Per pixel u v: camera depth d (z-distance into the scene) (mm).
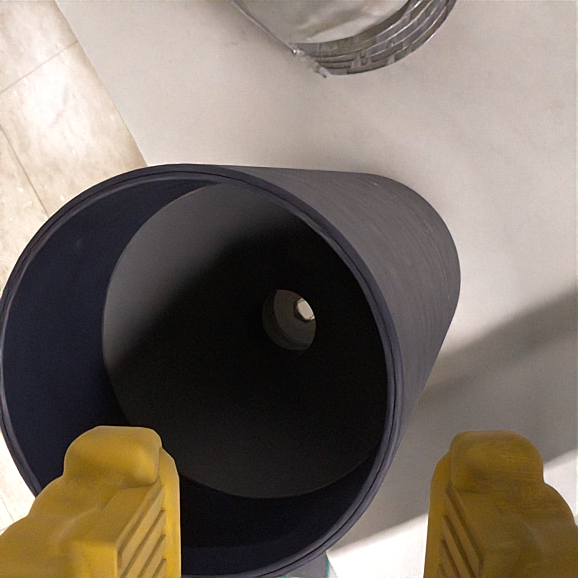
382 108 482
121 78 542
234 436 330
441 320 339
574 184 445
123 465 168
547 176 451
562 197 449
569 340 454
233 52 510
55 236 256
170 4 519
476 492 152
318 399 323
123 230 300
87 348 317
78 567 147
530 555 130
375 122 485
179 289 331
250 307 343
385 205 327
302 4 487
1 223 1517
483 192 468
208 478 323
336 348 322
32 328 280
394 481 472
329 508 266
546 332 468
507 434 155
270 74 504
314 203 230
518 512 147
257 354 344
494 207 467
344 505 247
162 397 334
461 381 491
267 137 513
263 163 518
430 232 386
